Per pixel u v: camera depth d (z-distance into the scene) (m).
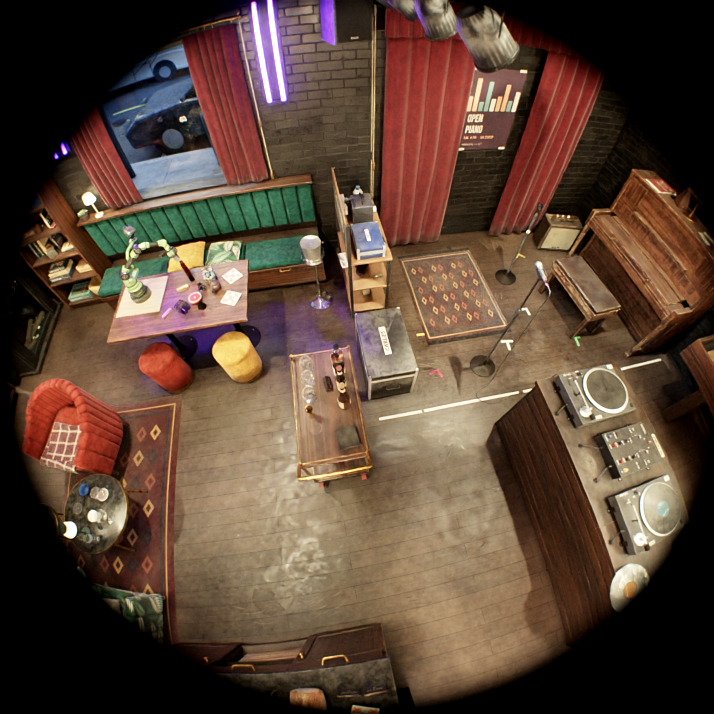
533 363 3.177
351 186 3.367
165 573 2.184
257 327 3.396
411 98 2.565
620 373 2.112
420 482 2.592
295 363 2.263
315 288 3.686
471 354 3.230
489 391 3.017
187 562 2.242
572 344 3.298
